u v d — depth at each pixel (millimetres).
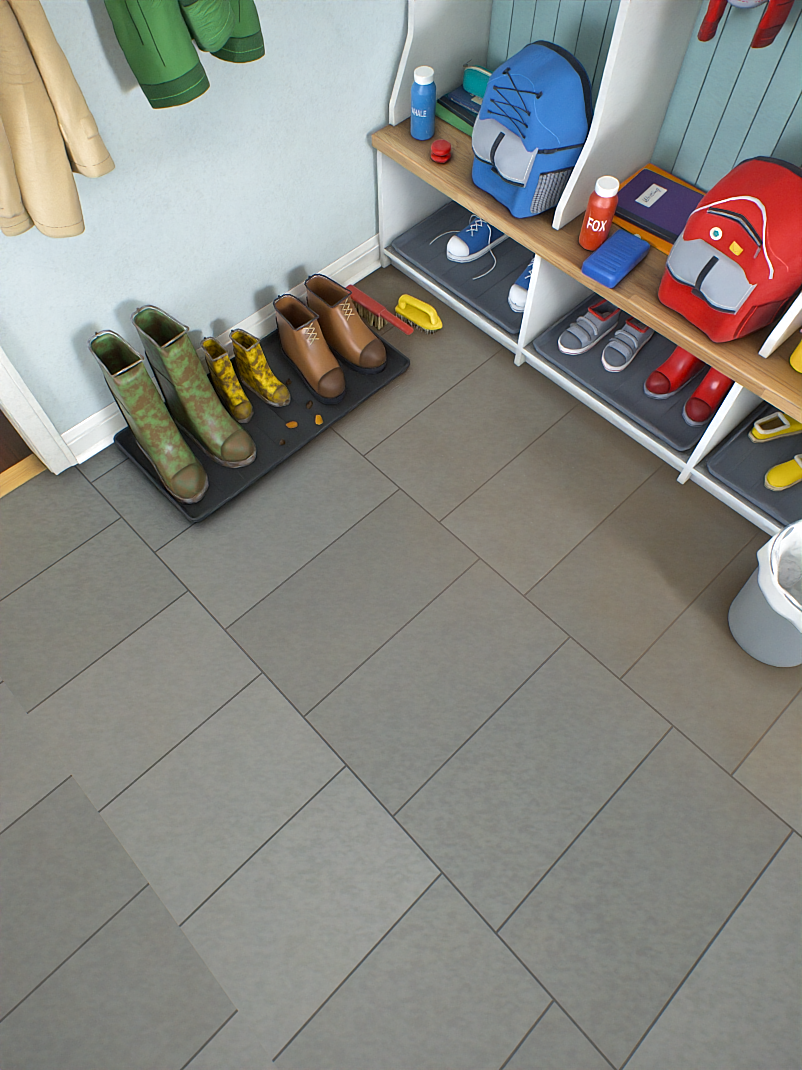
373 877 1543
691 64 1750
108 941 1492
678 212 1852
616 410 2045
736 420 1942
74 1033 1421
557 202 1866
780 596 1536
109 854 1569
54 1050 1409
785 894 1528
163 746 1678
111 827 1595
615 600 1848
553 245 1826
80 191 1594
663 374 2014
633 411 2038
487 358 2246
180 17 1355
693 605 1841
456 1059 1395
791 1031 1418
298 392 2179
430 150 2012
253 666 1768
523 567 1895
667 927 1498
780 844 1573
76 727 1701
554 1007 1434
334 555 1915
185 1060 1398
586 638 1799
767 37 1469
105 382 1971
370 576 1885
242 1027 1421
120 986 1455
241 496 2006
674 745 1673
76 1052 1407
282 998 1442
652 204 1868
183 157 1714
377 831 1586
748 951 1479
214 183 1816
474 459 2062
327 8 1738
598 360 2130
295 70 1779
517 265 2323
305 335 2062
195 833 1587
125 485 2025
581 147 1750
